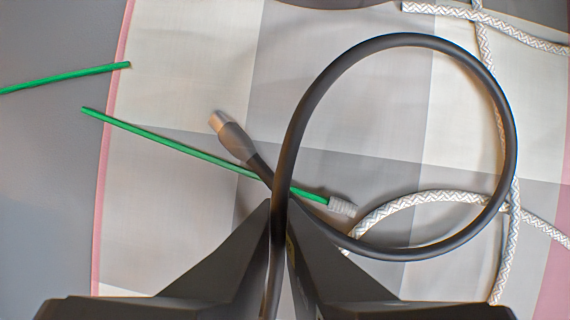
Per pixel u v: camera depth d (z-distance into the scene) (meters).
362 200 0.143
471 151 0.141
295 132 0.110
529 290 0.140
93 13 0.149
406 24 0.143
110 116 0.147
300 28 0.144
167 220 0.146
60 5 0.150
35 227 0.150
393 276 0.142
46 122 0.150
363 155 0.143
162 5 0.147
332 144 0.144
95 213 0.147
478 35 0.138
